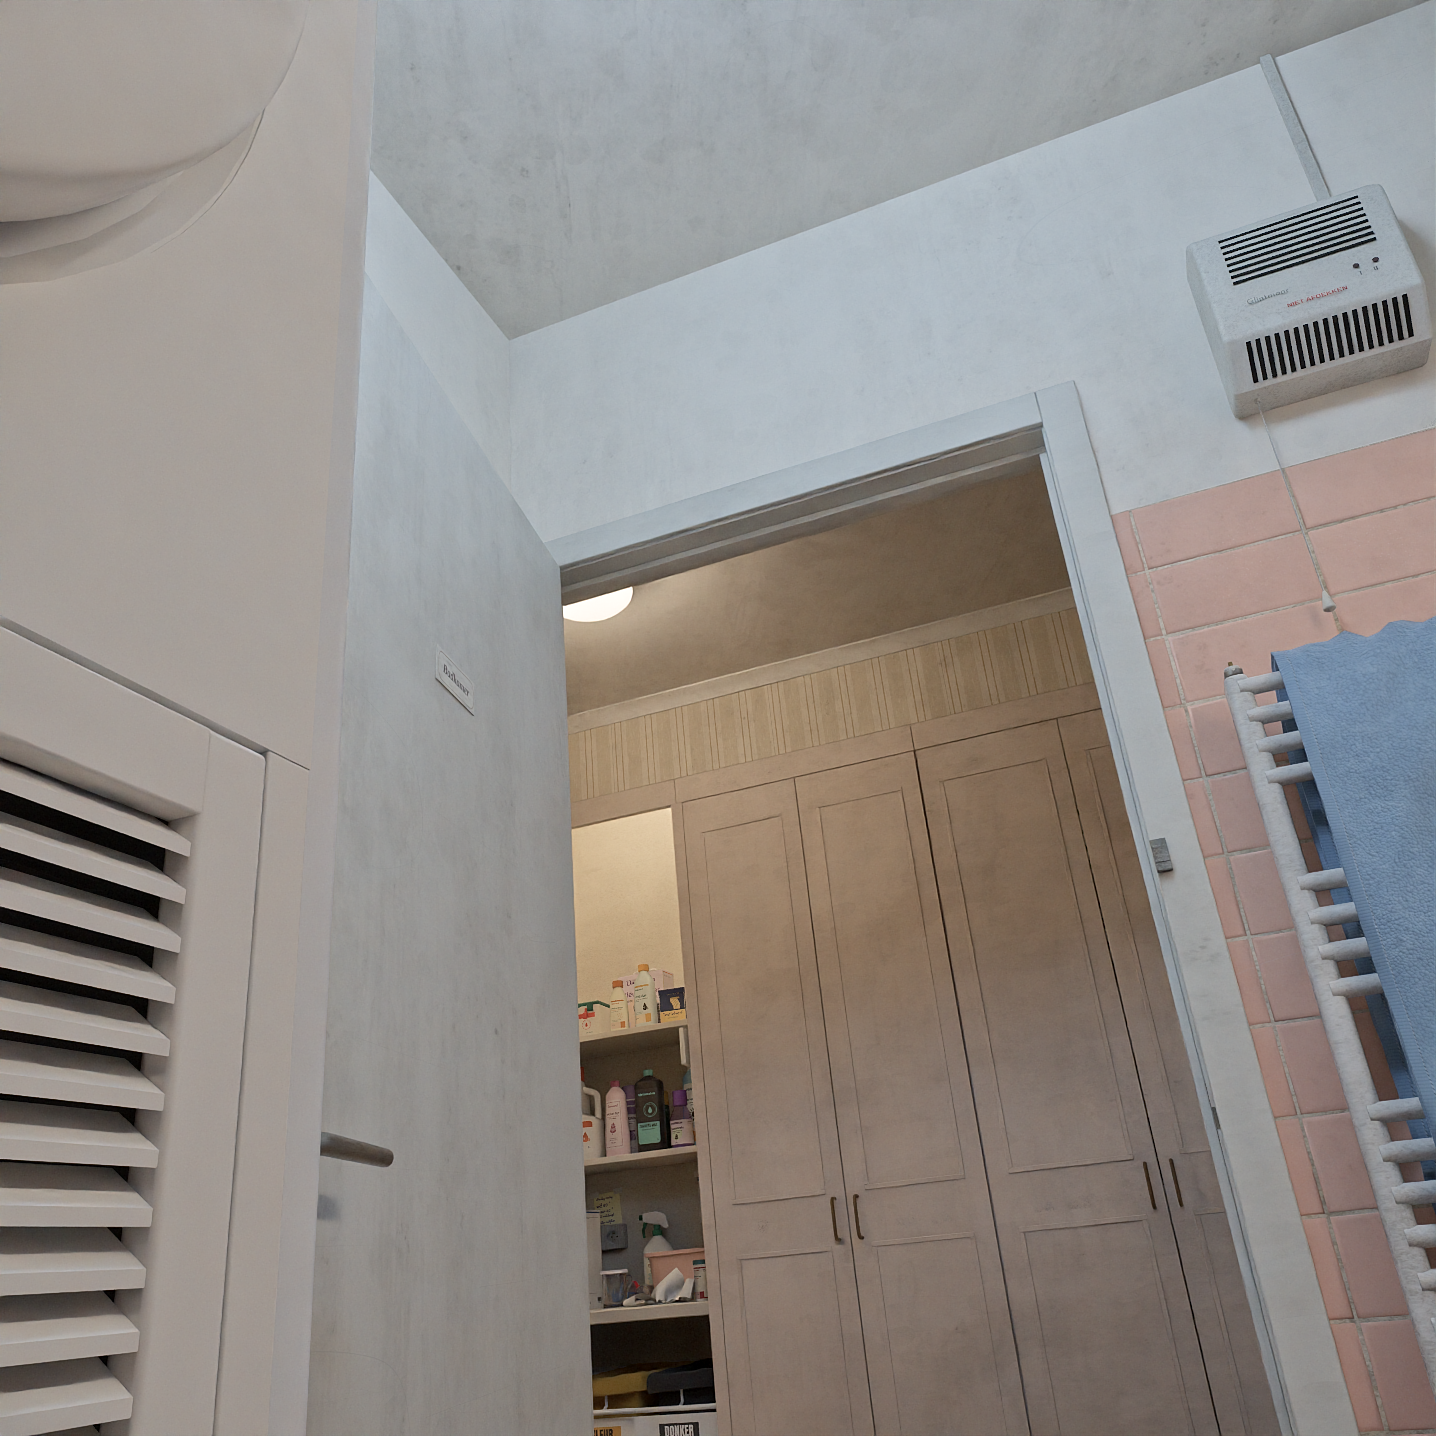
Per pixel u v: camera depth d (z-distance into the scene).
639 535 1.991
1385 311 1.571
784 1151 3.131
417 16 1.717
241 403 0.336
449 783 1.397
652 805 3.661
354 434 0.390
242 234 0.355
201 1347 0.247
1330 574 1.558
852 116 1.928
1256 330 1.615
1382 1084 1.330
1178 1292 2.693
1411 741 1.322
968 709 3.393
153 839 0.267
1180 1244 2.726
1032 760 3.267
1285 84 1.871
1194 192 1.860
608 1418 3.127
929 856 3.278
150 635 0.282
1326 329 1.592
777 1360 2.950
